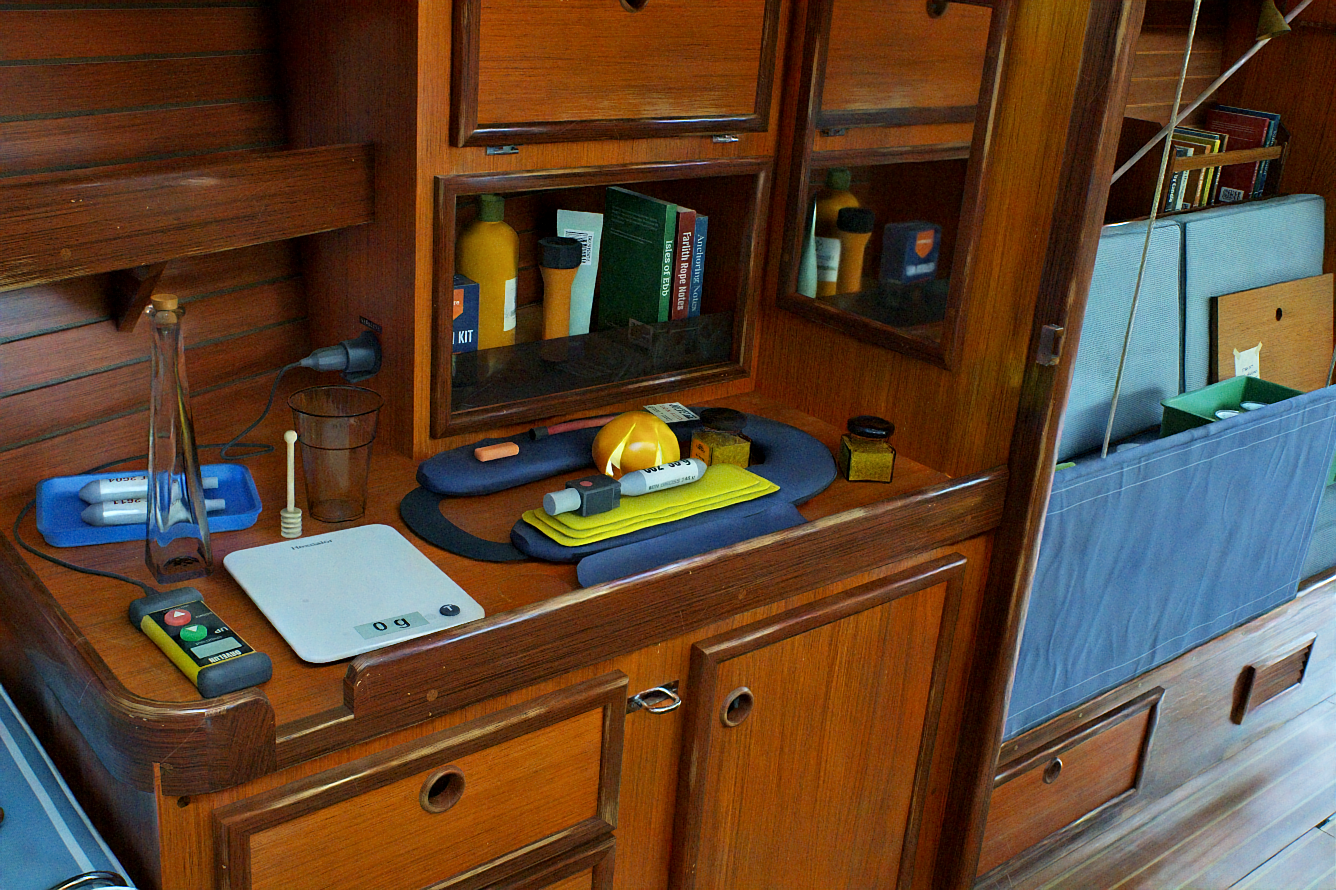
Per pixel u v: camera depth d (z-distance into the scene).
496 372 1.745
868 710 1.552
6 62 1.377
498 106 1.469
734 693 1.380
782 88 1.739
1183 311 3.033
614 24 1.529
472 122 1.447
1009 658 1.631
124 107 1.486
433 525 1.397
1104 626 2.054
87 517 1.327
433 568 1.283
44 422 1.426
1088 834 2.303
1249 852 2.323
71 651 1.058
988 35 1.478
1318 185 3.482
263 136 1.639
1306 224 3.377
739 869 1.493
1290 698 2.694
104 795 1.125
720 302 1.912
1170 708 2.346
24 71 1.388
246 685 1.095
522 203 2.002
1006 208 1.516
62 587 1.232
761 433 1.665
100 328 1.473
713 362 1.853
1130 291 2.833
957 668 1.670
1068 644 1.998
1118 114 1.406
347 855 1.129
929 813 1.743
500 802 1.223
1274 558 2.363
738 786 1.442
